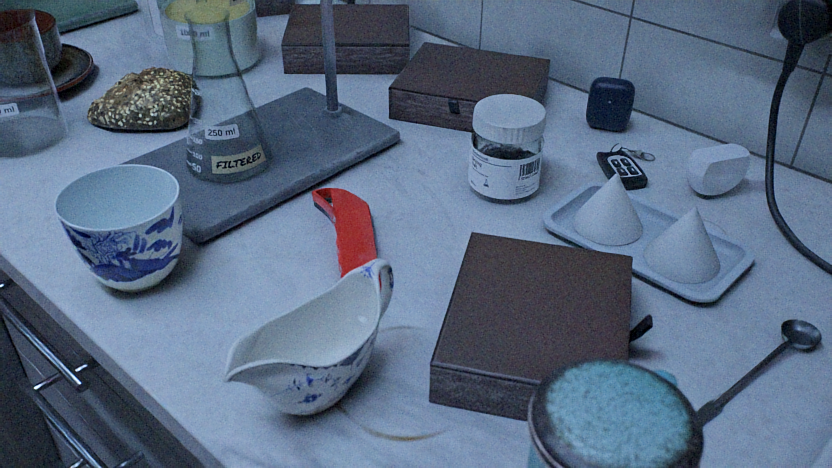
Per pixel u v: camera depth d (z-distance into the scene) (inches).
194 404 21.19
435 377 20.64
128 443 32.68
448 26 40.41
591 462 14.19
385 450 20.04
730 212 28.62
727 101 31.77
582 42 35.26
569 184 30.01
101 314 23.98
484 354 20.63
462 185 29.88
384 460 19.80
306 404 19.92
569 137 32.87
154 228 22.86
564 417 14.89
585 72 35.84
